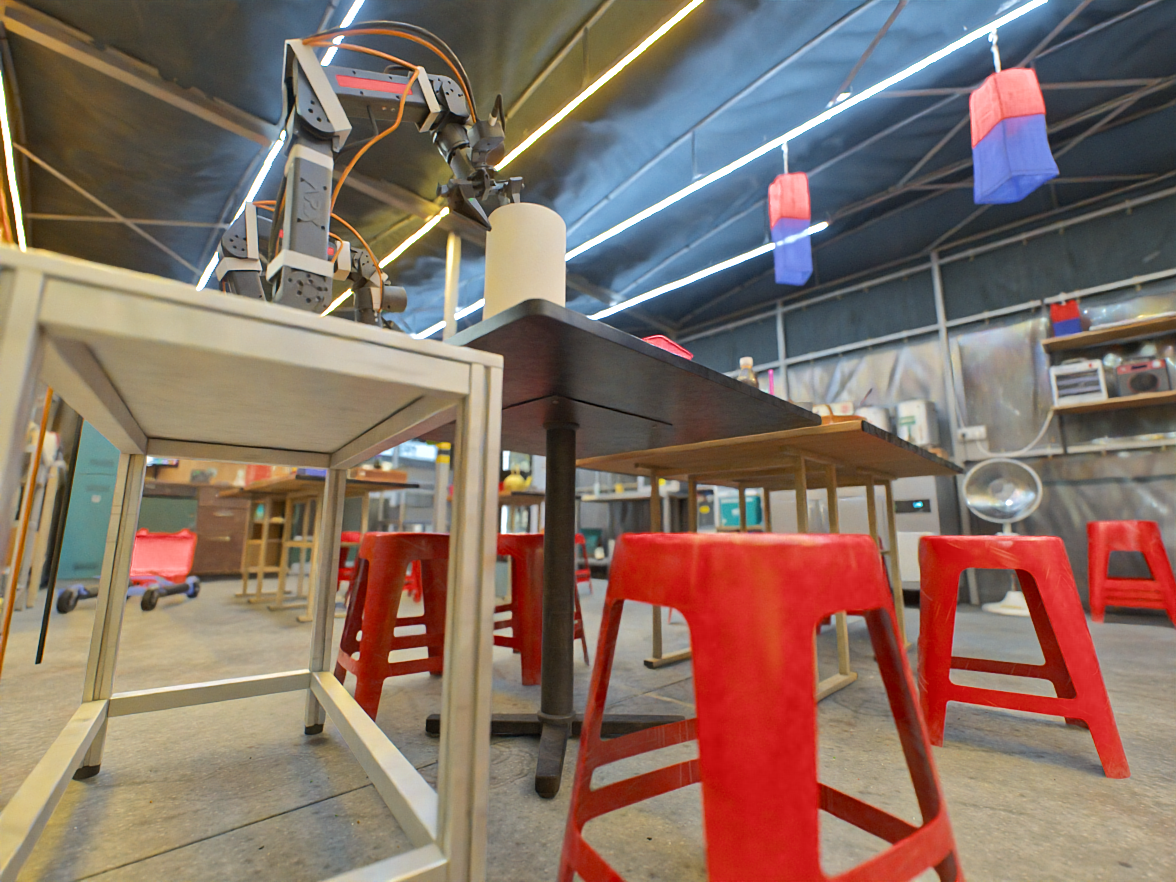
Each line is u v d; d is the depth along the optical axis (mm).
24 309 385
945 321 3822
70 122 3044
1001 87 2037
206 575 4716
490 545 581
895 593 2119
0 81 2514
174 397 760
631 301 4808
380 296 1207
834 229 4304
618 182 3631
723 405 1119
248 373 643
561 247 880
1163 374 2844
